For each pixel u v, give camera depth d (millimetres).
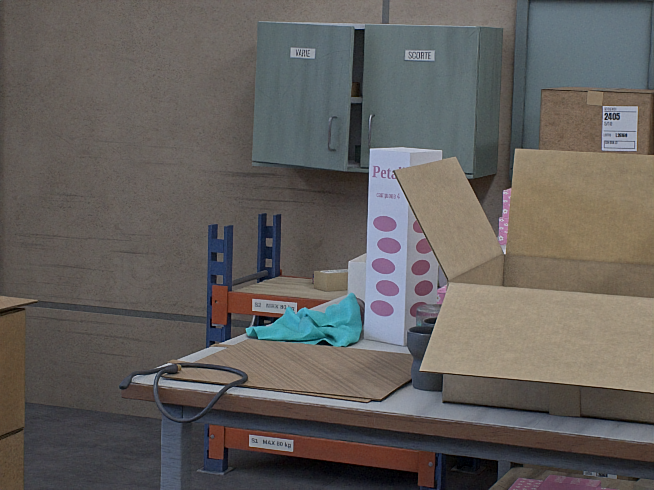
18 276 6265
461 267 2604
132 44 5976
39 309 6246
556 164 2867
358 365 2786
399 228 2996
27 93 6164
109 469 5361
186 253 5985
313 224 5783
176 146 5953
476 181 5542
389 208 3008
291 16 5730
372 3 5613
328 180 5744
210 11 5845
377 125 5336
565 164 2862
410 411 2475
